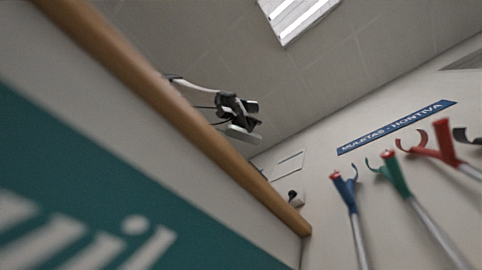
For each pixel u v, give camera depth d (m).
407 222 0.392
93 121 0.203
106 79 0.235
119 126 0.225
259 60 1.466
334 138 1.114
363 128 0.989
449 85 0.847
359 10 1.242
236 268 0.286
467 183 0.391
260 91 1.629
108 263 0.167
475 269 0.270
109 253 0.170
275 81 1.567
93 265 0.159
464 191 0.380
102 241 0.170
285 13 1.264
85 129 0.194
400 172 0.344
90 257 0.159
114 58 0.234
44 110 0.173
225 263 0.273
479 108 0.583
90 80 0.218
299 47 1.397
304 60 1.453
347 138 0.995
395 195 0.473
